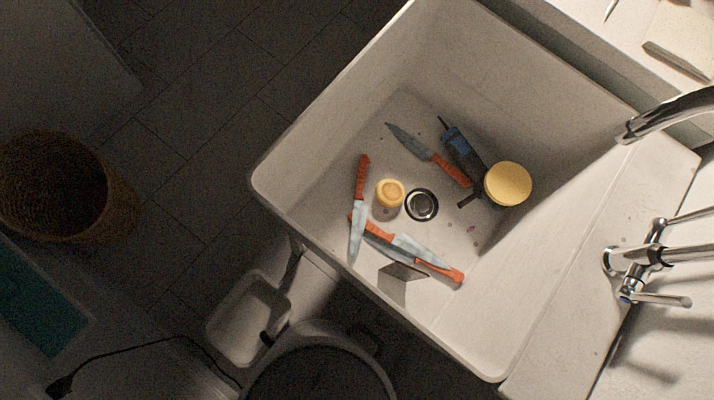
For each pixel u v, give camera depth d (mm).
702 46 620
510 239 779
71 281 1087
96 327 957
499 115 839
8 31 947
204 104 1491
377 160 901
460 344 652
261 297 1302
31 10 959
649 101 647
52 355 694
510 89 765
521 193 782
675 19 631
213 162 1428
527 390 494
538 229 701
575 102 694
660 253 476
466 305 740
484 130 908
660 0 649
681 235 567
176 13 1597
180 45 1555
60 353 705
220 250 1338
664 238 506
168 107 1472
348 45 1639
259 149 1461
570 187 708
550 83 697
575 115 715
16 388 598
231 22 1612
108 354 722
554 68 669
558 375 503
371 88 782
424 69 880
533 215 763
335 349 723
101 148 1400
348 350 737
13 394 583
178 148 1429
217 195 1393
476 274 804
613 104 650
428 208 877
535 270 610
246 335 1263
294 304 1231
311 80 1571
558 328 521
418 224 866
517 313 569
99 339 916
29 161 1173
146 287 1279
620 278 545
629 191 594
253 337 1264
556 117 746
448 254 853
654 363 462
